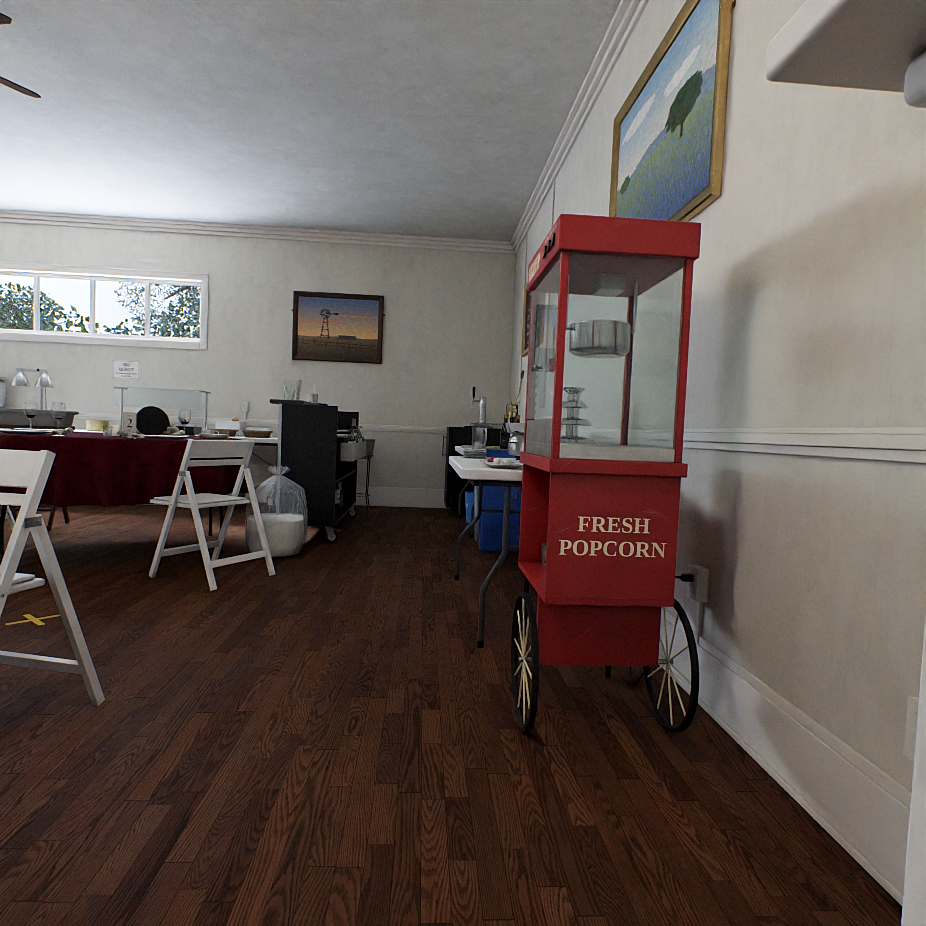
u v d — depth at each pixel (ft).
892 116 4.298
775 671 5.437
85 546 13.665
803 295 5.240
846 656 4.550
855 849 4.325
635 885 3.977
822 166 5.051
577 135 13.703
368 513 20.866
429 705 6.461
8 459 5.466
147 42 11.558
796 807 4.909
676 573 7.601
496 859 4.166
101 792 4.727
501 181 17.245
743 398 6.162
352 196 18.826
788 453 5.303
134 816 4.458
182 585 10.764
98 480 11.105
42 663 6.079
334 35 11.122
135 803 4.609
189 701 6.323
